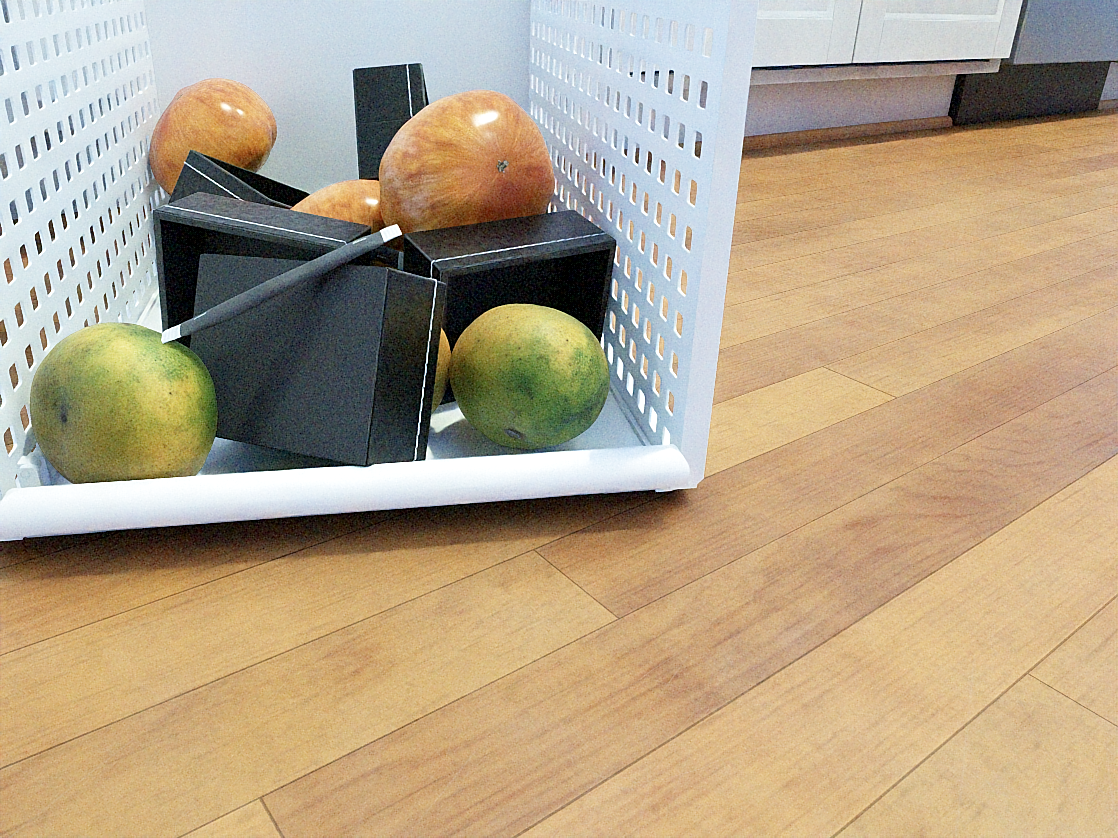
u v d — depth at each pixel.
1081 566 0.397
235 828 0.262
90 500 0.355
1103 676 0.334
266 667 0.322
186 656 0.325
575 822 0.269
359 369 0.379
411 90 0.585
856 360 0.602
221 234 0.532
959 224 0.953
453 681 0.320
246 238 0.530
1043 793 0.284
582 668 0.328
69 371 0.358
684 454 0.418
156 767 0.280
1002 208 1.031
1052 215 1.011
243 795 0.272
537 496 0.395
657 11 0.410
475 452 0.453
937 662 0.338
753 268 0.779
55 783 0.273
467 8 0.695
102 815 0.263
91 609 0.346
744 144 1.291
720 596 0.369
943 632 0.354
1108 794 0.284
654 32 0.416
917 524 0.423
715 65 0.347
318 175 0.729
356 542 0.393
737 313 0.675
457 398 0.438
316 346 0.389
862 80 1.421
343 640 0.336
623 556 0.392
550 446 0.446
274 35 0.676
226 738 0.292
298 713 0.303
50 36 0.444
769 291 0.724
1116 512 0.440
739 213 0.954
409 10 0.687
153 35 0.659
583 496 0.434
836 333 0.645
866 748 0.299
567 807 0.273
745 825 0.270
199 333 0.419
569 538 0.402
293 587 0.363
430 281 0.403
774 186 1.083
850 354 0.611
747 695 0.319
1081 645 0.349
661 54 0.408
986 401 0.551
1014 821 0.274
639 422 0.479
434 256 0.460
